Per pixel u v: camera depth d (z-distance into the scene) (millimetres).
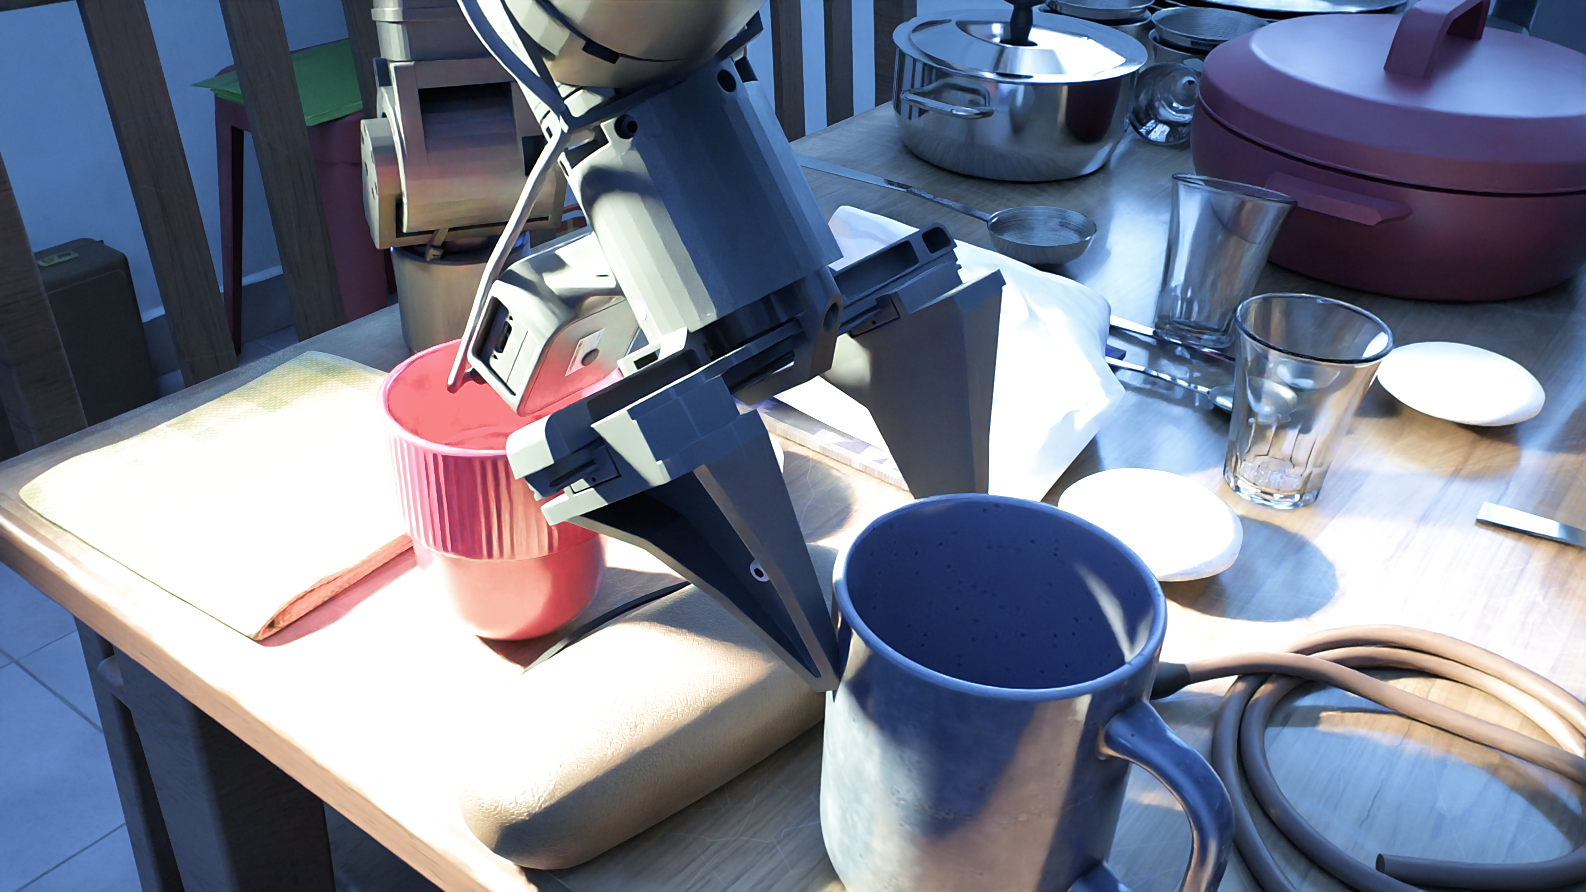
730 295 347
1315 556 552
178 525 526
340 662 475
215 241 2115
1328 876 415
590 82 340
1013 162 868
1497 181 699
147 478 552
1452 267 731
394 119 559
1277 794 431
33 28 1803
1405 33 746
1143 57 885
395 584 512
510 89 568
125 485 546
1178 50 1010
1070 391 593
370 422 595
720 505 323
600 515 354
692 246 346
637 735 402
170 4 1933
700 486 348
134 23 835
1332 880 414
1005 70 847
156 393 1992
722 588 356
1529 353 710
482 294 415
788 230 352
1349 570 545
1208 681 486
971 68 851
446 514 436
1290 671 474
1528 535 571
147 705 611
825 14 1337
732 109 349
